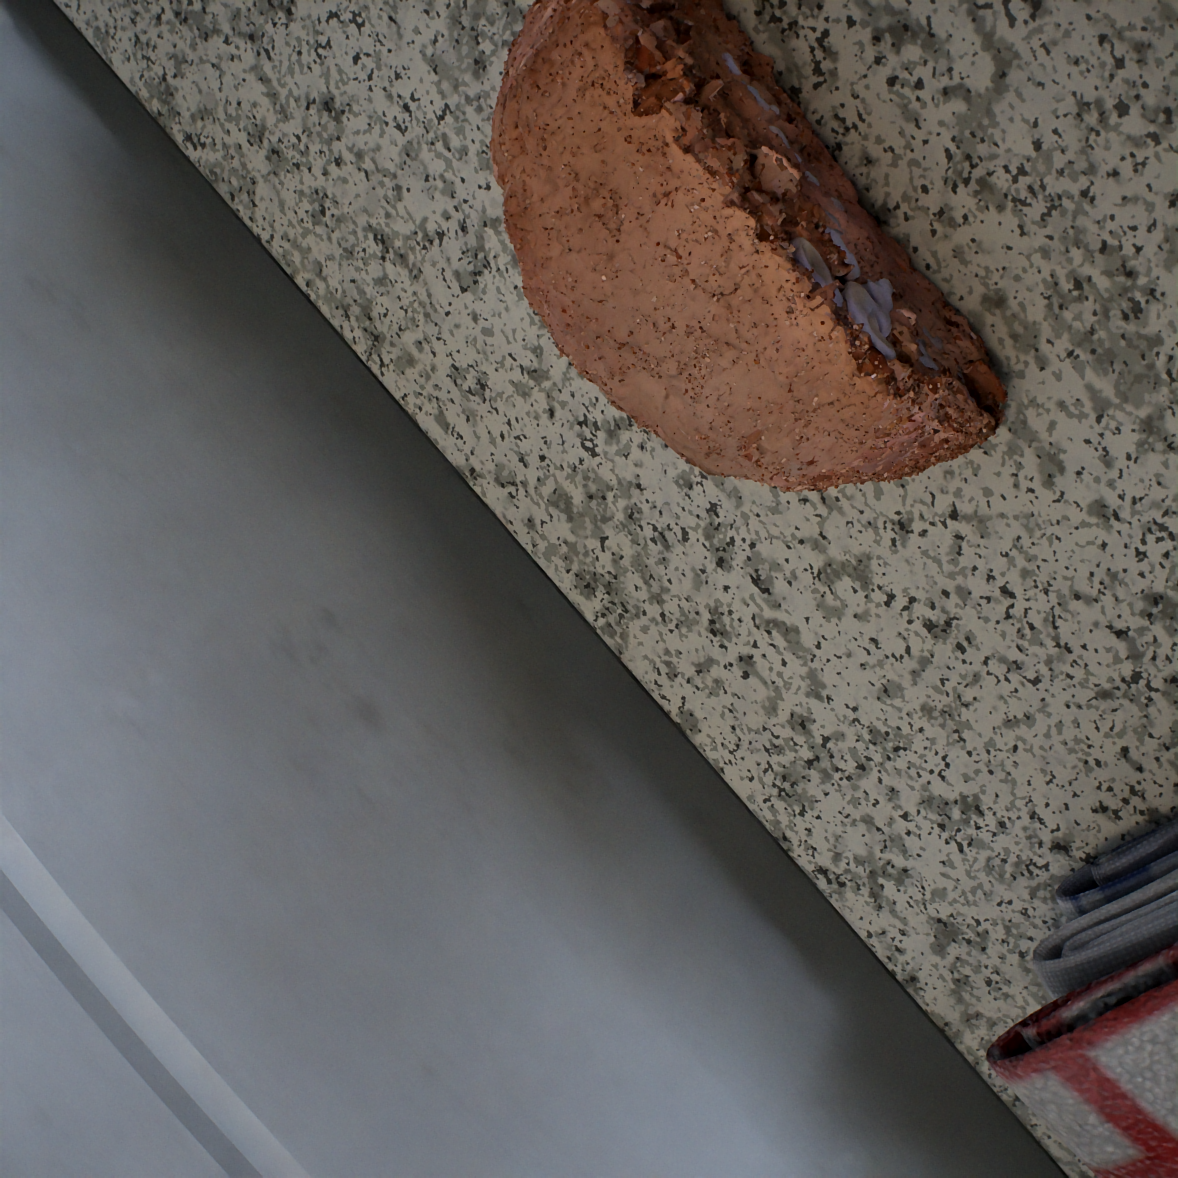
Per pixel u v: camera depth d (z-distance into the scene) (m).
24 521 0.217
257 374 0.266
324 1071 0.199
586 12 0.154
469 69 0.209
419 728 0.245
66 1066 0.176
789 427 0.171
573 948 0.240
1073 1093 0.181
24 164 0.257
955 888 0.234
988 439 0.191
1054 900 0.223
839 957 0.278
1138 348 0.172
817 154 0.179
